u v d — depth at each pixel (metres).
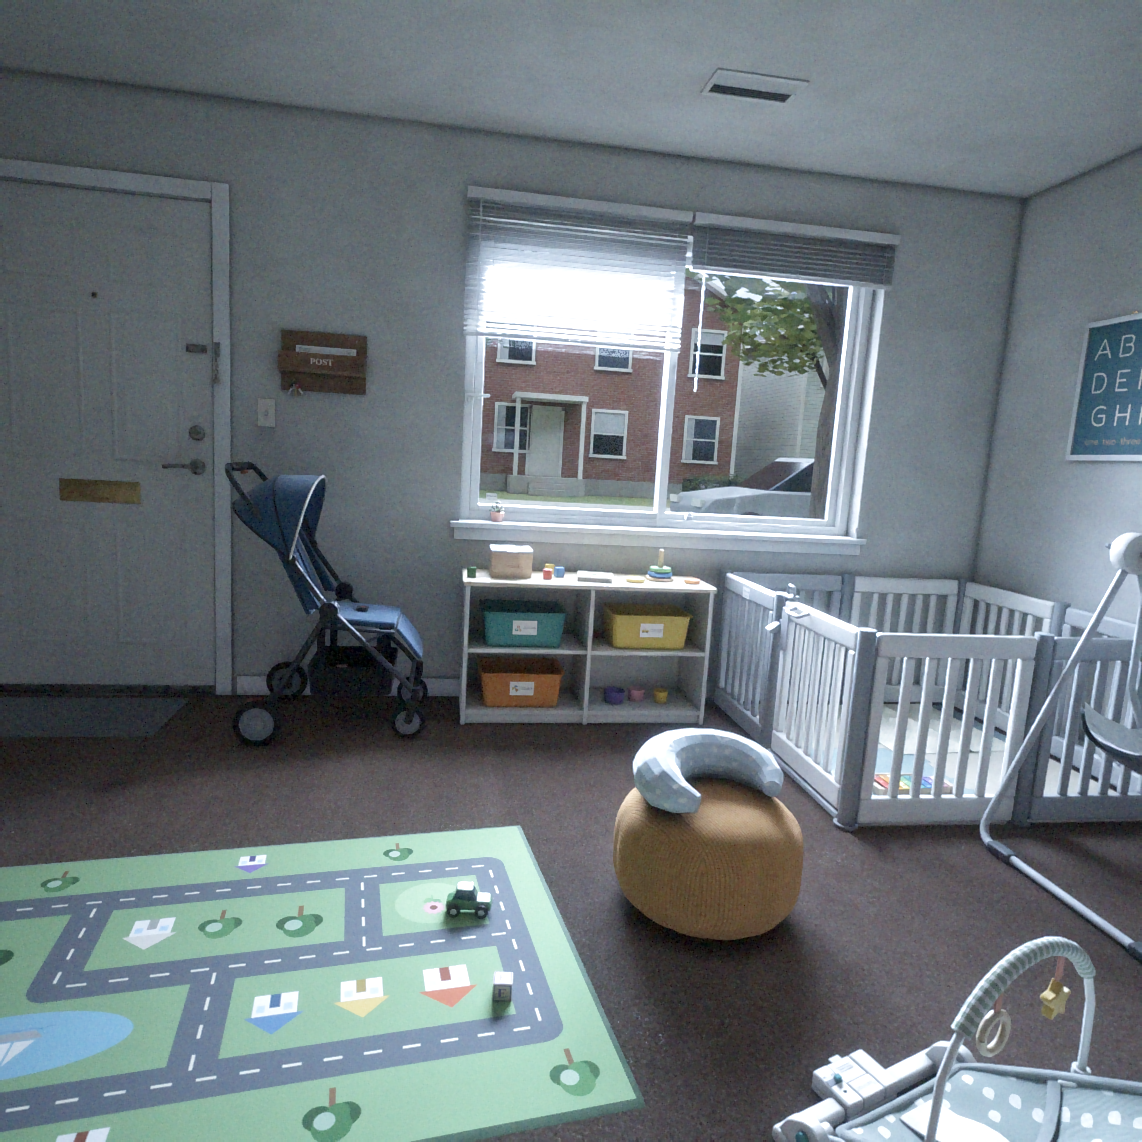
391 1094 1.314
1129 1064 1.493
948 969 1.747
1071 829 2.501
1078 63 2.401
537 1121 1.280
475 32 2.420
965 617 3.683
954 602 3.717
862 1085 1.350
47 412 3.060
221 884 1.902
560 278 3.256
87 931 1.696
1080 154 3.052
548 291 3.246
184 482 3.181
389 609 3.124
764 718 2.994
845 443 3.722
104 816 2.216
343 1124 1.251
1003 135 2.923
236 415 3.167
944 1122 1.227
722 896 1.696
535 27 2.372
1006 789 2.362
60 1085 1.296
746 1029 1.522
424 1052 1.410
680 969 1.691
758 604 3.121
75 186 2.954
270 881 1.927
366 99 2.930
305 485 2.789
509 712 3.156
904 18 2.217
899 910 1.972
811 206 3.405
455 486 3.349
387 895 1.896
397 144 3.106
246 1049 1.393
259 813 2.286
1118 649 2.466
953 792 2.473
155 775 2.501
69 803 2.281
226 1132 1.225
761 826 1.778
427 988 1.577
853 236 3.393
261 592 3.289
